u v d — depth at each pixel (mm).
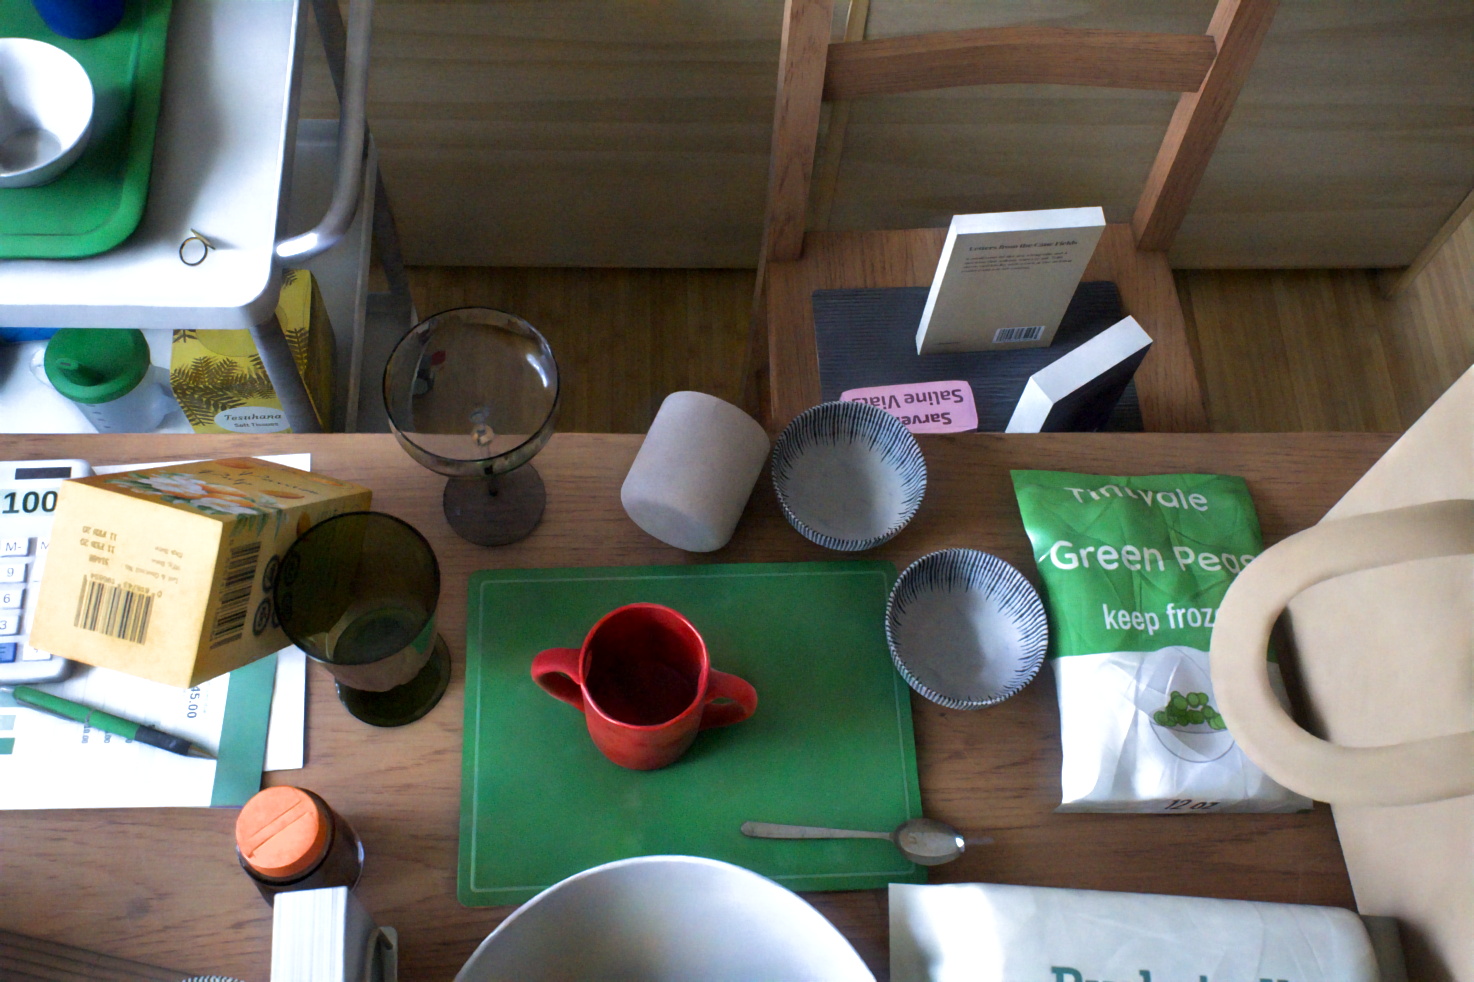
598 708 901
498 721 992
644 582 1039
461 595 1034
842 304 1496
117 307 1082
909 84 1352
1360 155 1805
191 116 1186
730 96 1670
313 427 1261
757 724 1001
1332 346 2051
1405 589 904
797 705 1008
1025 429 1322
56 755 972
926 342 1455
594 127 1709
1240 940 862
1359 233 1946
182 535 808
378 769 981
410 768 983
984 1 1557
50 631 822
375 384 1785
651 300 2022
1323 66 1666
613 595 1034
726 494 1003
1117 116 1724
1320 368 2035
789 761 992
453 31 1571
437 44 1587
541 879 952
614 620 935
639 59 1614
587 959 908
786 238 1488
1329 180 1845
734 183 1806
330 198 1527
